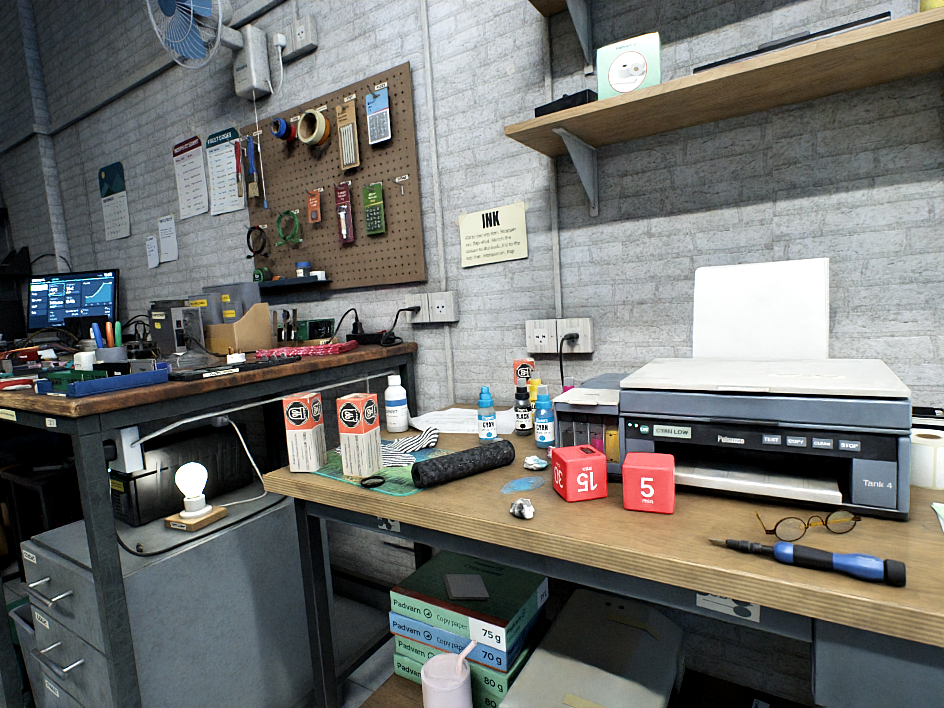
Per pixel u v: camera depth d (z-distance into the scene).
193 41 1.584
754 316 0.919
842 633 0.507
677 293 1.131
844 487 0.672
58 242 2.715
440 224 1.433
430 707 0.925
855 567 0.491
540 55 1.228
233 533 1.095
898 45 0.746
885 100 0.905
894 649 0.486
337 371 1.277
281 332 1.602
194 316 1.558
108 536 0.851
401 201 1.481
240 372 1.042
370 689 1.414
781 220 1.010
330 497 0.847
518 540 0.658
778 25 0.973
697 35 1.047
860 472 0.614
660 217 1.130
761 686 1.143
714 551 0.565
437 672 0.955
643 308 1.175
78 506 2.434
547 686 0.929
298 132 1.584
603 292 1.220
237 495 1.299
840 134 0.944
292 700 1.225
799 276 0.896
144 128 2.200
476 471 0.857
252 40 1.672
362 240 1.582
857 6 0.909
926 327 0.914
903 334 0.933
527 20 1.234
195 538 1.052
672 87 0.861
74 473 1.704
